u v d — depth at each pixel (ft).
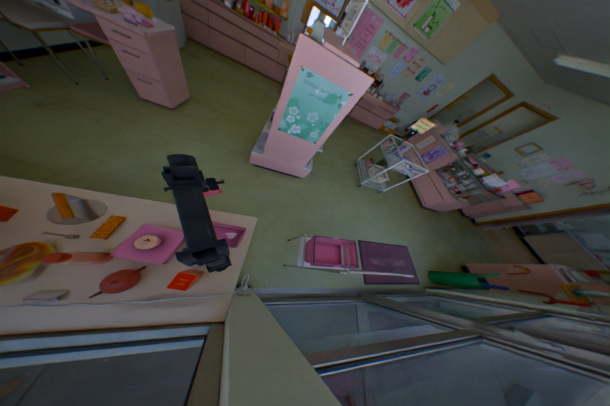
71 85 4.568
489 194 10.293
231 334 1.254
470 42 8.699
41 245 1.493
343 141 10.067
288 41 8.913
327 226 5.615
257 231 4.452
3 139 3.289
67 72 4.385
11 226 1.559
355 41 9.319
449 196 8.107
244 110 7.450
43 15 3.799
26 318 1.324
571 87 9.210
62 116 4.007
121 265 1.723
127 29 3.619
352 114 12.832
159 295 1.716
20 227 1.579
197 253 1.068
